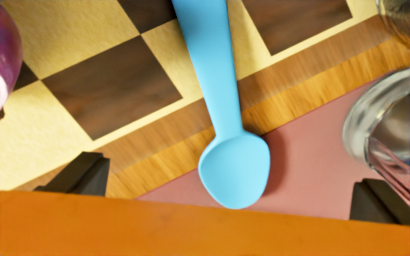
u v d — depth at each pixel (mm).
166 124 275
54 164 264
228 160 293
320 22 281
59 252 67
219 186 294
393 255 75
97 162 149
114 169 276
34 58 239
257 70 280
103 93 257
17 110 246
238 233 78
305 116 303
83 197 87
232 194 299
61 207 82
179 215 83
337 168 328
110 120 264
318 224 85
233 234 77
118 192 283
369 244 78
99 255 67
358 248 76
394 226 87
